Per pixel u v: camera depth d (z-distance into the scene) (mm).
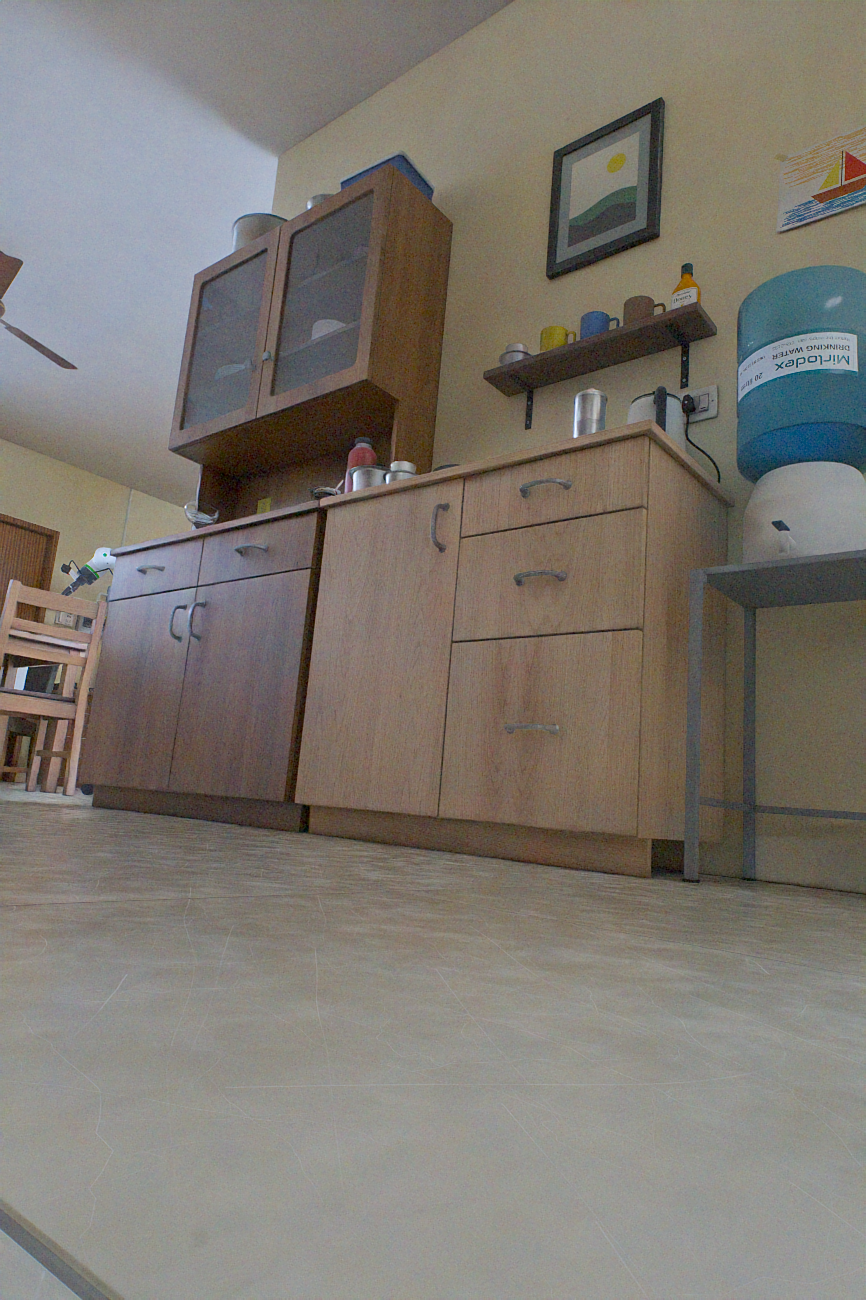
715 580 1658
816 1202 219
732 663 1864
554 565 1680
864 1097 313
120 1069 271
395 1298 159
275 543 2281
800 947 727
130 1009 342
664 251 2210
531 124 2627
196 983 396
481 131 2770
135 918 568
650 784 1524
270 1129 233
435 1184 208
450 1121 250
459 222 2747
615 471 1634
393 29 2941
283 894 773
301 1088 267
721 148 2165
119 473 7387
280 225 3036
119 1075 265
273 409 2644
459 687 1769
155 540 2658
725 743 1837
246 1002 368
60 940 472
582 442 1681
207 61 3137
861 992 534
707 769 1743
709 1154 244
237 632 2307
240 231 3049
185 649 2451
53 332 5136
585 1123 259
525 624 1695
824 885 1652
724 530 1913
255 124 3406
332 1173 209
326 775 1969
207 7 2925
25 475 6979
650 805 1518
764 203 2054
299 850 1405
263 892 775
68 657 3767
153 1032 313
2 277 4043
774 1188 225
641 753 1502
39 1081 255
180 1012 344
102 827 1585
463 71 2893
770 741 1778
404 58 3049
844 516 1538
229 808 2264
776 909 1088
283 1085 268
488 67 2814
